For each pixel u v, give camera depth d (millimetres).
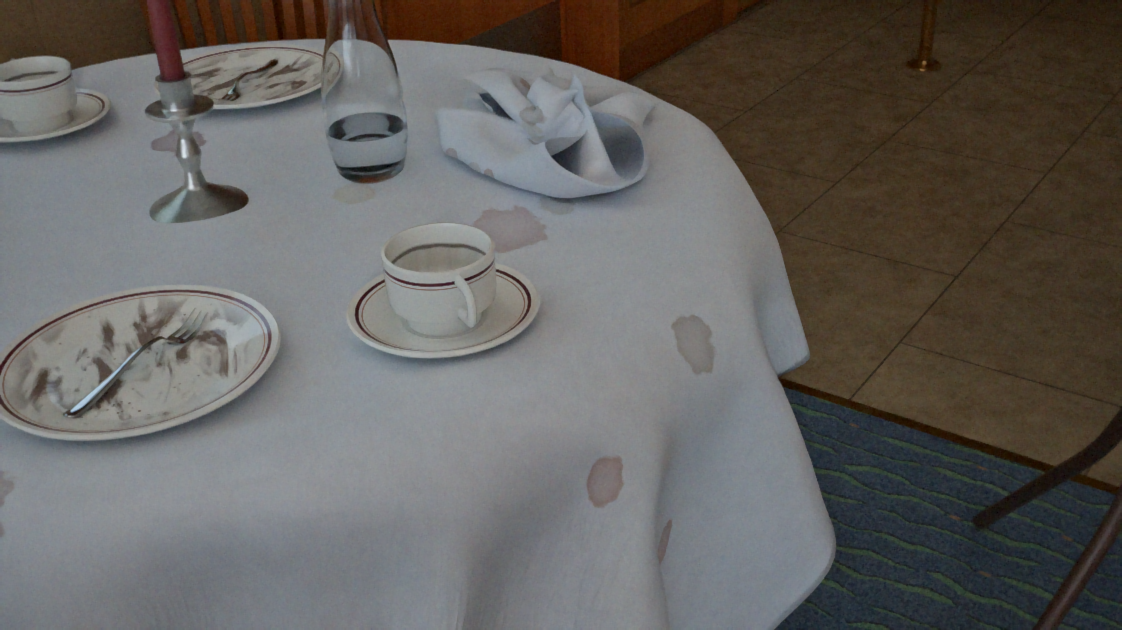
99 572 783
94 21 2151
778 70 3640
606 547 896
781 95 3466
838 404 2175
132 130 1364
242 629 846
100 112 1362
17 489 806
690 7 3823
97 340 965
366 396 883
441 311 924
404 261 978
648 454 896
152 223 1152
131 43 2224
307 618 834
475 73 1303
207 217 1150
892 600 1758
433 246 986
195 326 978
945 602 1751
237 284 1051
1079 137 3139
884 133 3207
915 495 1955
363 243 1109
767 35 3918
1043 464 2010
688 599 1078
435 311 924
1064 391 2184
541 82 1226
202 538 794
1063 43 3753
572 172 1195
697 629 1102
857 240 2703
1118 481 1966
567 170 1208
